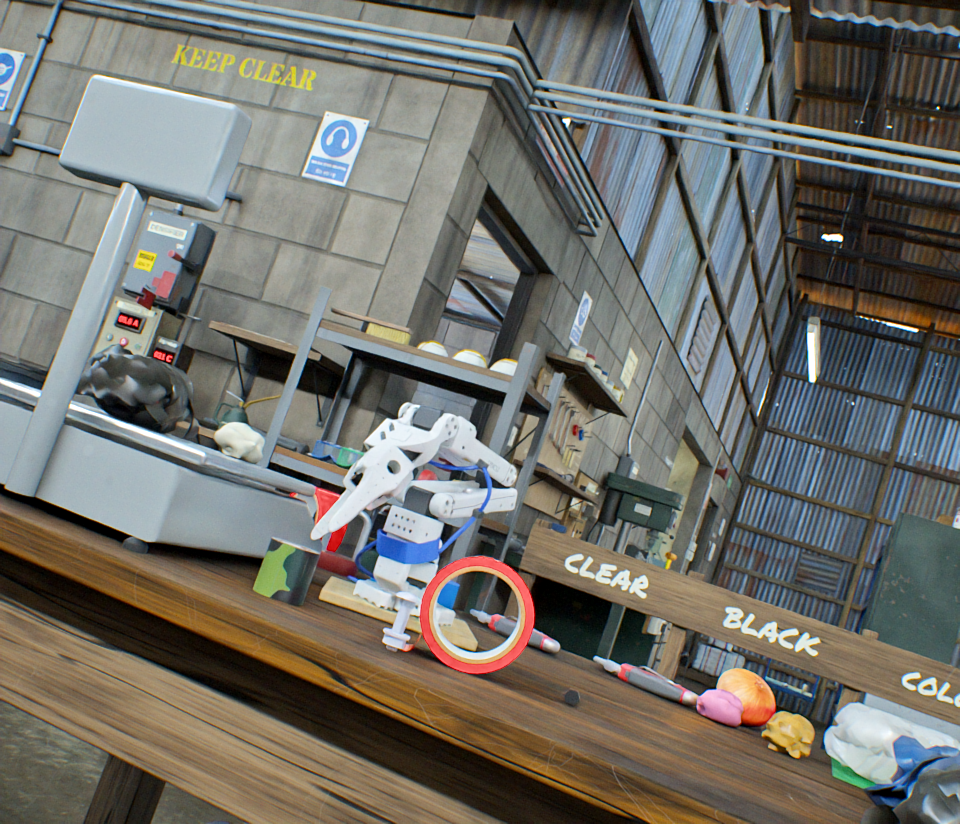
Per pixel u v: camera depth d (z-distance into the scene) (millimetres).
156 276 3407
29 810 2346
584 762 724
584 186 4473
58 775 2608
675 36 5736
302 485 1144
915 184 10548
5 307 4067
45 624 936
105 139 1016
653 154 5965
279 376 3640
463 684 838
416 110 3680
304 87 3846
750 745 1094
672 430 8426
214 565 1045
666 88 5858
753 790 813
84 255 4001
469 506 1095
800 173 11156
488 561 915
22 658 937
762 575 13706
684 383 8331
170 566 931
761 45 7762
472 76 3636
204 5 3919
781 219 10990
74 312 992
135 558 906
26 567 955
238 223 3815
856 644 2805
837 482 13710
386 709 774
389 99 3727
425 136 3648
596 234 4788
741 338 10961
